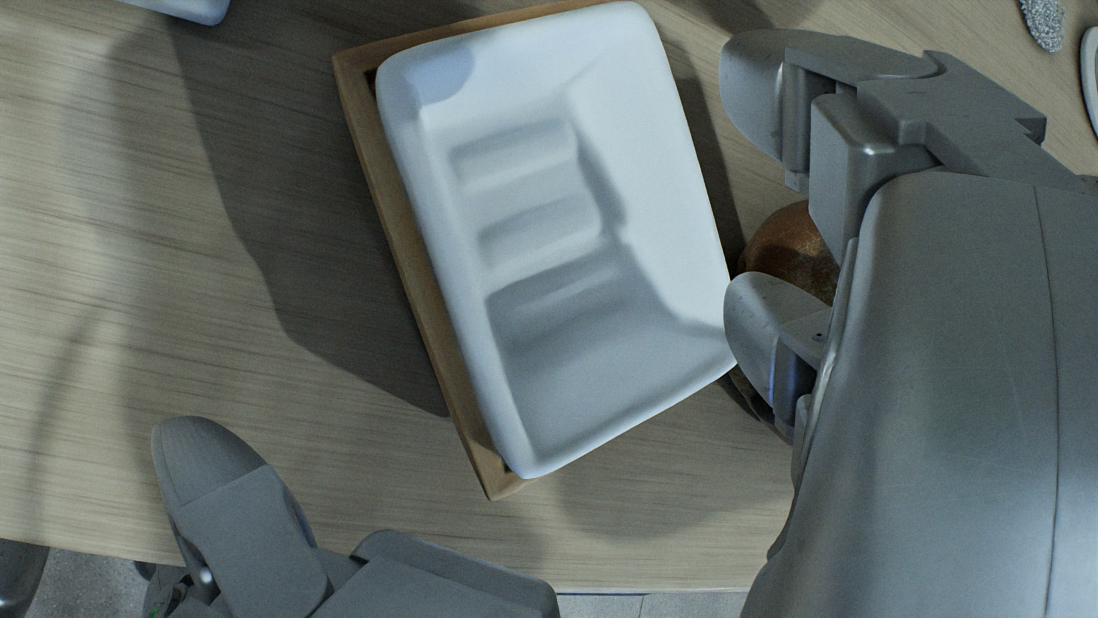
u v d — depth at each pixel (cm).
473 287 19.3
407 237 19.5
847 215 10.0
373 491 22.9
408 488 23.4
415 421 23.5
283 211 21.4
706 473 29.4
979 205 6.4
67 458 18.4
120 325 19.2
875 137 9.5
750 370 17.1
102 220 18.9
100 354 18.9
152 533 19.6
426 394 23.7
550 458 20.3
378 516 23.0
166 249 19.8
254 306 21.1
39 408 18.0
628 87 22.3
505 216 22.4
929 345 5.3
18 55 17.4
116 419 19.1
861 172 9.5
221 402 20.6
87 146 18.6
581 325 23.8
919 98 9.7
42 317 18.1
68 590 90.5
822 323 15.5
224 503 8.7
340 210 22.2
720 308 23.3
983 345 5.1
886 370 5.3
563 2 21.6
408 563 8.1
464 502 24.4
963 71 10.7
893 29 35.4
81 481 18.6
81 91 18.4
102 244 18.9
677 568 28.8
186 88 19.9
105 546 18.9
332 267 22.2
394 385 23.2
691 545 29.1
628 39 21.7
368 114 18.9
